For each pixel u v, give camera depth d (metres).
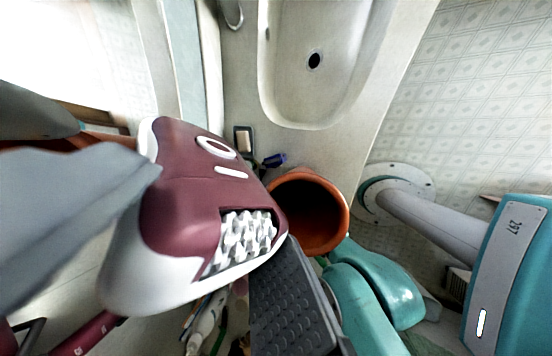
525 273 0.413
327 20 0.510
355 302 0.201
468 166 1.070
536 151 1.018
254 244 0.059
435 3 0.367
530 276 0.409
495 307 0.458
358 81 0.442
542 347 0.435
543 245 0.393
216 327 0.719
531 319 0.426
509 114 0.997
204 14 0.396
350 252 0.278
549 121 0.987
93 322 0.270
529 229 0.405
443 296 1.284
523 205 0.413
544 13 0.921
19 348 0.203
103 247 0.298
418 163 1.103
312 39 0.524
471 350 0.517
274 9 0.476
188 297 0.052
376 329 0.190
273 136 0.479
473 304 0.497
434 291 1.288
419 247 1.232
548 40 0.934
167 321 0.505
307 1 0.511
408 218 0.786
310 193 0.429
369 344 0.185
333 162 0.461
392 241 1.258
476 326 0.498
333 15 0.506
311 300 0.065
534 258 0.402
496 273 0.450
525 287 0.416
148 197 0.052
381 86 0.402
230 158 0.103
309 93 0.554
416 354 0.870
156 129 0.094
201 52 0.398
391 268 0.252
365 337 0.187
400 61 0.389
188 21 0.364
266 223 0.066
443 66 0.989
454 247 0.603
